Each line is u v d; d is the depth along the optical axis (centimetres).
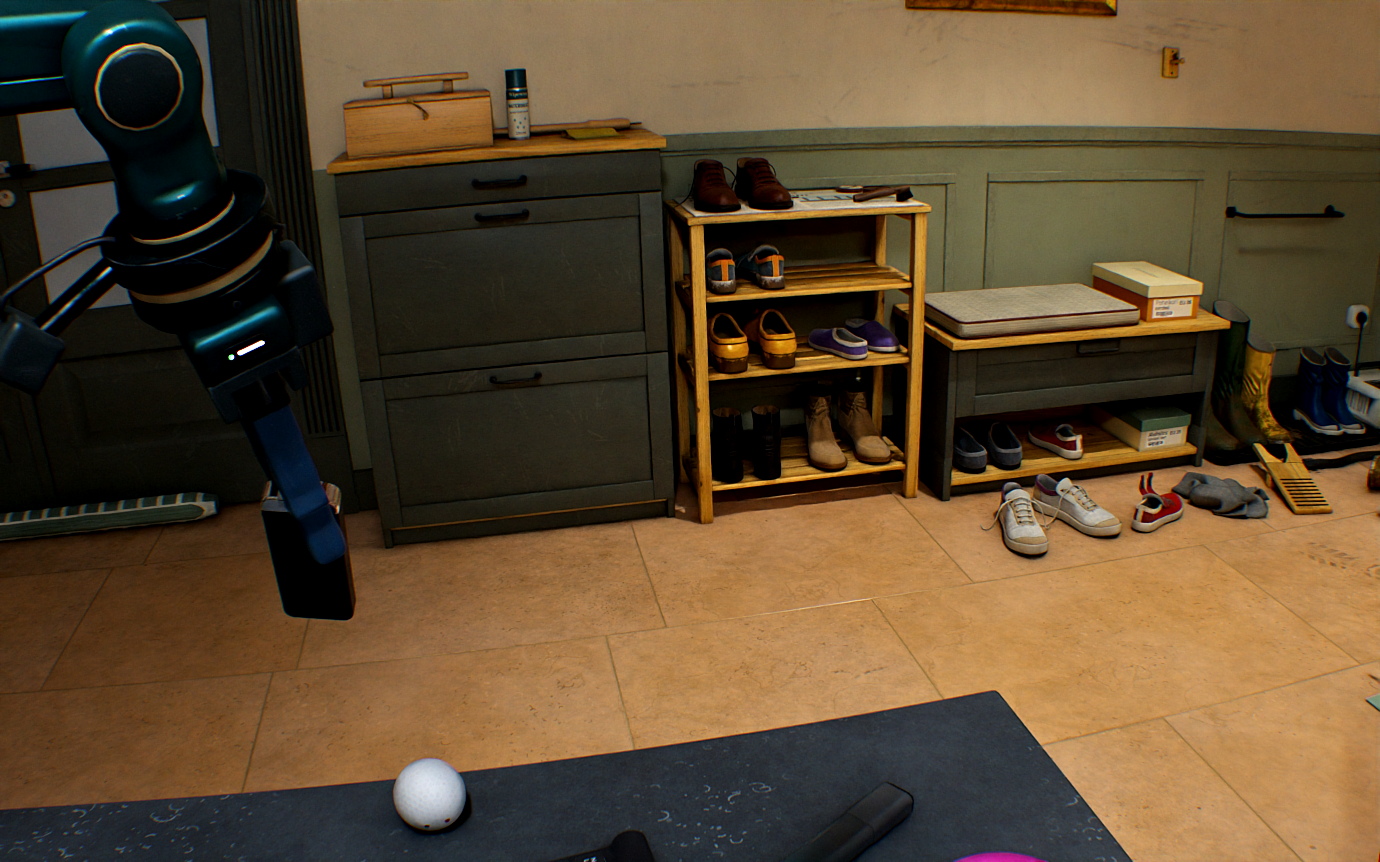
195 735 190.1
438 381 252.6
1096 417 318.5
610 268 253.0
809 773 63.7
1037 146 296.5
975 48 282.3
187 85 33.2
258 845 57.0
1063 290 295.6
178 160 34.7
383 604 239.6
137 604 238.4
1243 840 156.4
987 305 279.9
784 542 265.8
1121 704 195.0
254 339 38.1
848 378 309.2
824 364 270.6
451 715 198.8
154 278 35.5
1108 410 310.9
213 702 200.9
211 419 283.0
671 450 272.3
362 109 229.3
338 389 274.8
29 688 202.4
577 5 256.4
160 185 34.7
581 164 242.1
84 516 272.2
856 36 274.4
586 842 58.2
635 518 280.7
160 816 58.8
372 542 270.3
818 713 197.8
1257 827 158.9
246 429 46.7
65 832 56.7
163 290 35.9
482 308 249.5
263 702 201.5
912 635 222.7
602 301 255.4
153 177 34.4
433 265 243.2
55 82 33.6
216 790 174.9
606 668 214.1
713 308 292.8
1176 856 154.8
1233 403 317.2
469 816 60.2
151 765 180.5
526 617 233.8
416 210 237.5
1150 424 295.5
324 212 260.4
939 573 248.0
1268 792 166.8
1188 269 321.9
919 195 294.2
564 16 256.7
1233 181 313.9
